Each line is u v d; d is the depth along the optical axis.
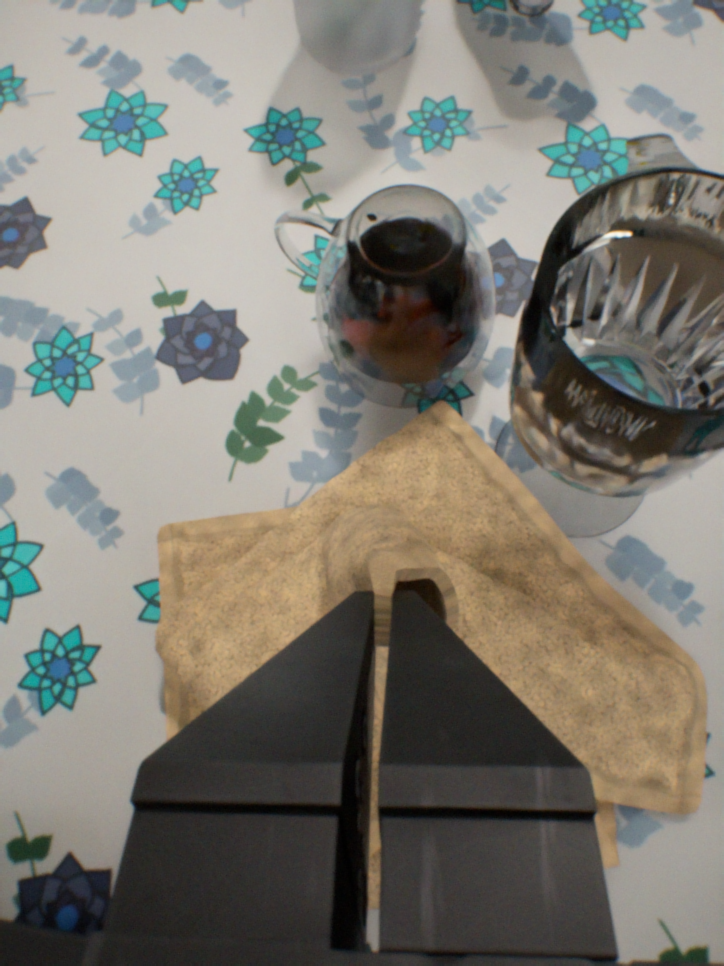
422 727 0.099
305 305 0.391
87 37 0.459
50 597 0.348
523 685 0.299
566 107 0.424
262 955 0.074
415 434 0.347
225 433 0.370
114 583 0.349
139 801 0.087
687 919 0.294
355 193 0.412
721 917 0.293
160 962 0.074
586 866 0.081
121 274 0.403
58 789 0.321
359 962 0.073
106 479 0.365
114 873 0.309
